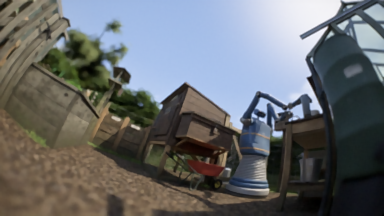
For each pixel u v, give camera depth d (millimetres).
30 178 171
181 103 1836
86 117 1205
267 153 1504
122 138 2278
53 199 178
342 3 467
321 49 482
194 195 966
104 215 267
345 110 306
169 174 1964
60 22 723
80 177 474
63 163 503
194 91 1996
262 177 1269
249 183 1225
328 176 400
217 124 1601
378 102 136
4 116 302
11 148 190
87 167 691
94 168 749
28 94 559
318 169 585
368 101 185
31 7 268
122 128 2324
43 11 408
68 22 796
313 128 736
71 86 800
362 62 226
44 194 165
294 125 910
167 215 449
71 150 862
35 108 583
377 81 147
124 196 516
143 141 2449
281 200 628
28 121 519
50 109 665
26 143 349
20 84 512
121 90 2139
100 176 655
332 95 415
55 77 731
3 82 304
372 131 141
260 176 1269
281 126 2038
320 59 504
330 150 479
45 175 265
